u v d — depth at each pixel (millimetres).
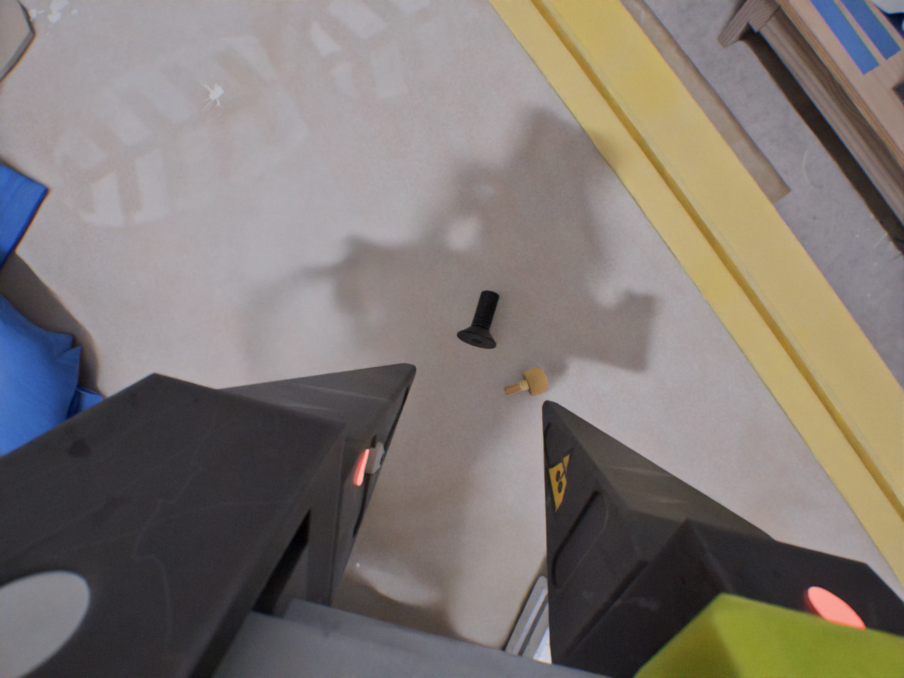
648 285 182
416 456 181
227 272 186
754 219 181
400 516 180
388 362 183
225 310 185
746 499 178
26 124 190
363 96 188
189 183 188
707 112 956
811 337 178
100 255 187
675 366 180
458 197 185
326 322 184
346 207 186
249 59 189
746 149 951
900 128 757
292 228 186
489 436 181
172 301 186
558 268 183
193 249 186
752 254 180
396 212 185
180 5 191
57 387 165
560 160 185
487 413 181
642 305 182
